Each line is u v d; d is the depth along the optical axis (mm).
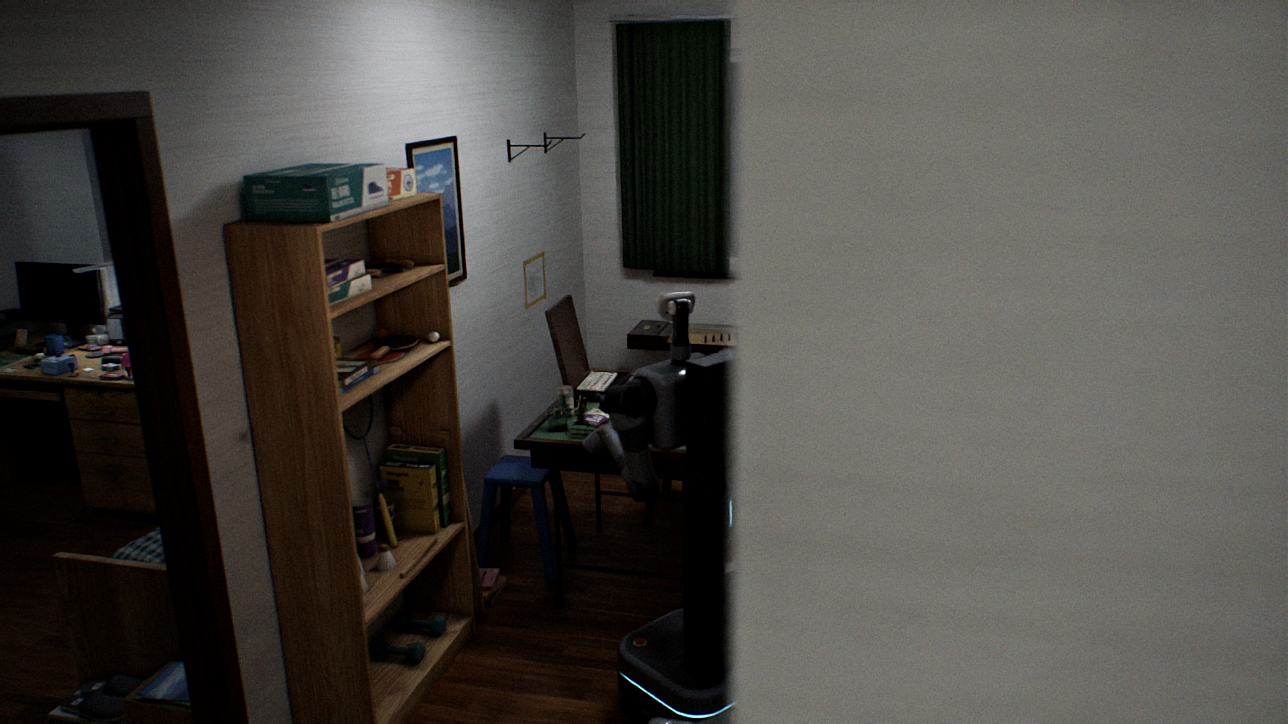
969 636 677
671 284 5823
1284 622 622
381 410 3640
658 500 5030
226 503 2849
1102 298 594
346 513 2924
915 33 579
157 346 2591
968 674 685
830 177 614
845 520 675
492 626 3920
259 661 3039
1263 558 614
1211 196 564
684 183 5521
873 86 593
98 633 3428
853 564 683
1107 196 578
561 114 5409
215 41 2702
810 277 634
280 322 2794
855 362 643
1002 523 649
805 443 667
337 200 2792
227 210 2787
